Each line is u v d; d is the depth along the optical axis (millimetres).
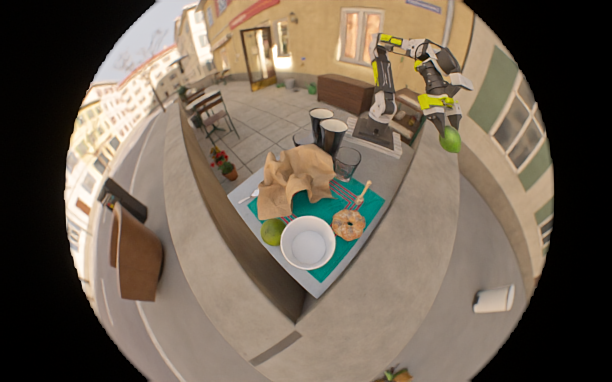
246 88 3542
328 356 162
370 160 502
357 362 143
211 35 2724
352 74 1973
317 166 431
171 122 880
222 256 286
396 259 276
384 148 504
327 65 2122
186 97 1572
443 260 251
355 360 148
